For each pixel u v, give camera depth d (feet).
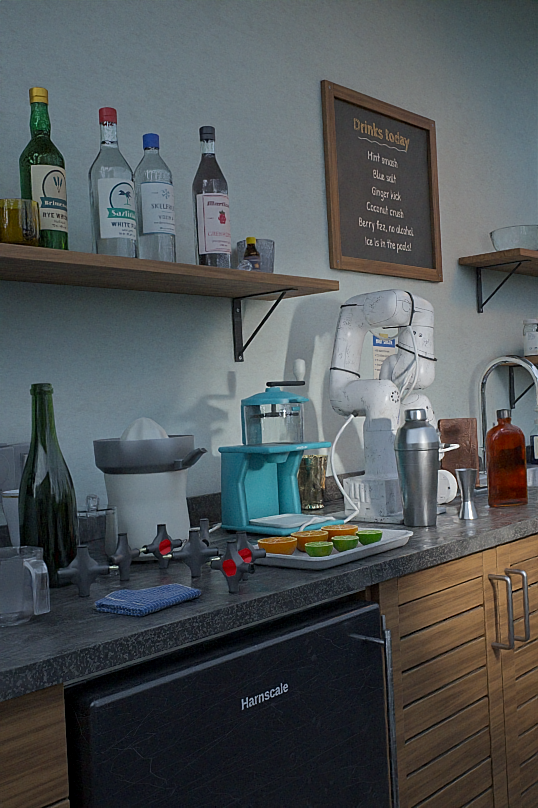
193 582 4.136
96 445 4.751
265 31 6.952
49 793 3.039
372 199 7.925
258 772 3.710
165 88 6.157
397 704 4.583
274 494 5.966
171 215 5.564
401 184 8.278
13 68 5.270
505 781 5.398
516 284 9.955
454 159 9.037
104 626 3.378
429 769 4.807
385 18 8.196
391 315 6.091
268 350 6.854
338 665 4.130
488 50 9.651
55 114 5.478
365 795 4.250
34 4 5.393
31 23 5.372
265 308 6.845
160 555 4.498
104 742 3.137
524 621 5.397
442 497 6.595
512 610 5.240
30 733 2.992
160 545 4.497
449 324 8.857
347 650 4.184
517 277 9.979
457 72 9.140
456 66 9.129
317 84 7.415
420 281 8.488
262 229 6.850
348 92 7.647
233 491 5.603
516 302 9.940
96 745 3.120
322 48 7.482
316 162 7.371
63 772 3.083
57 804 3.064
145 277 5.310
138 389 5.891
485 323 9.400
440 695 4.913
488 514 5.931
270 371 6.863
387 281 8.079
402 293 6.126
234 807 3.600
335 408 6.282
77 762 3.176
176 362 6.148
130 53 5.936
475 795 5.156
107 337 5.716
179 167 6.230
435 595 4.910
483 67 9.555
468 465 7.290
